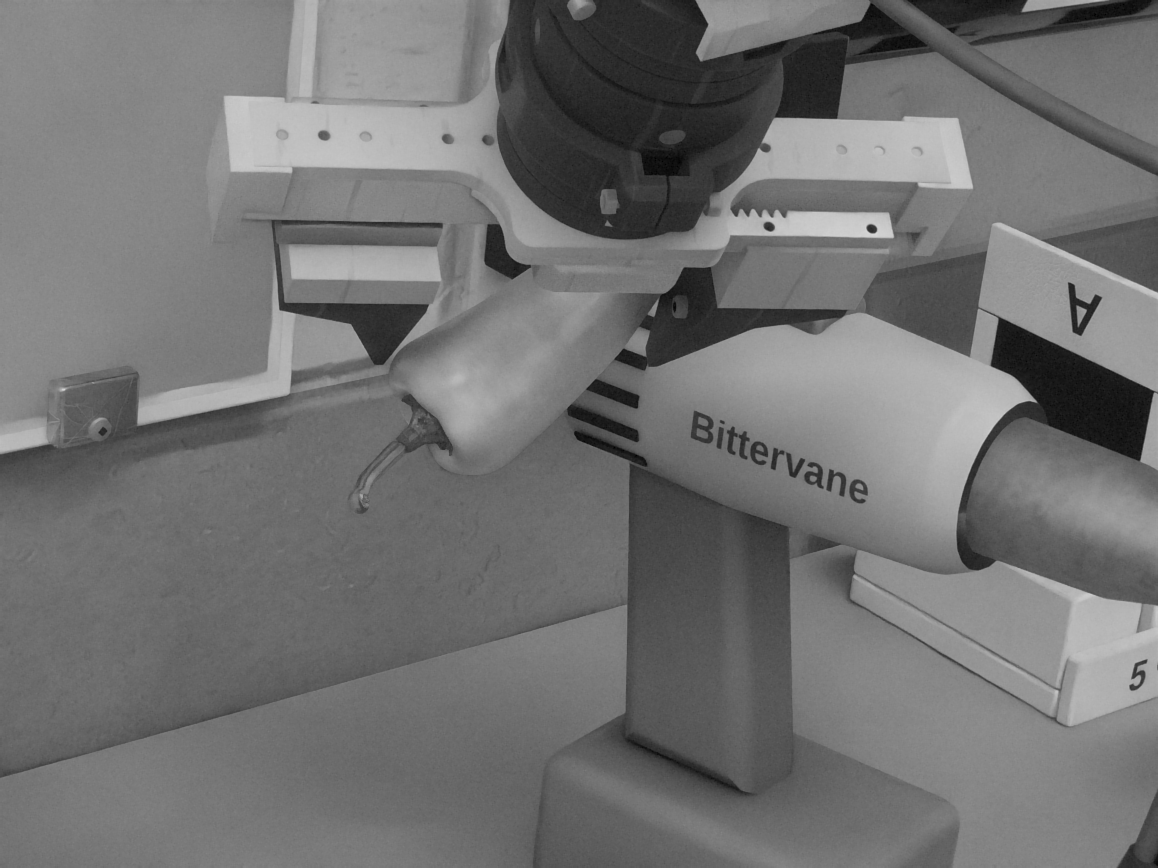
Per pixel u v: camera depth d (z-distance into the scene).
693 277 0.816
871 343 0.906
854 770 0.996
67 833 1.006
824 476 0.898
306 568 1.095
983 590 1.165
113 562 1.038
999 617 1.161
